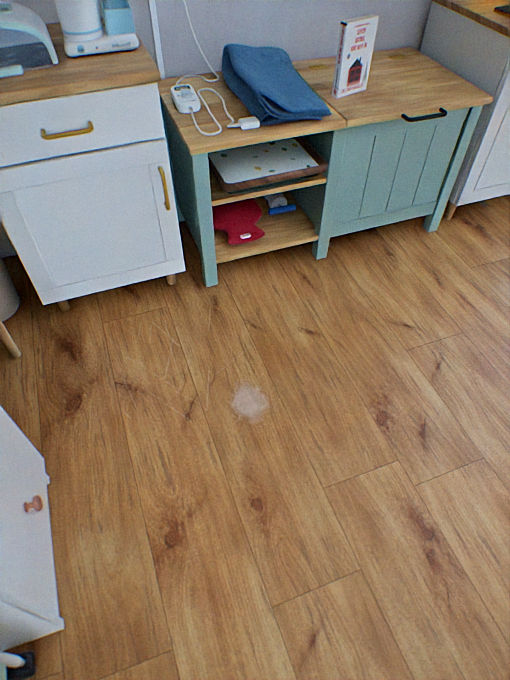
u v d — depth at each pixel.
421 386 1.195
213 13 1.240
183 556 0.927
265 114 1.095
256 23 1.296
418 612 0.863
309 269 1.481
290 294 1.408
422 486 1.023
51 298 1.239
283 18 1.311
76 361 1.240
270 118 1.120
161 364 1.235
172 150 1.381
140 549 0.934
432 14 1.413
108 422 1.122
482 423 1.126
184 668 0.805
